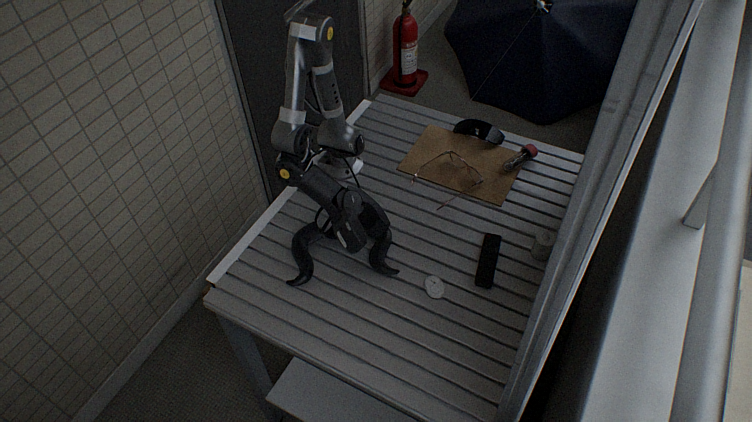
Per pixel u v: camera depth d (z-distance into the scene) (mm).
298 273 1263
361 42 2633
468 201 1389
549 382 1840
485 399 1060
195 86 1719
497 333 1141
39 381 1559
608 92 401
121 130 1518
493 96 2790
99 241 1583
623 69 383
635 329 829
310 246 1314
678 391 585
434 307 1189
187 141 1772
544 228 1336
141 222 1709
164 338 2005
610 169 446
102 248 1602
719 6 1430
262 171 2237
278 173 1187
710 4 1438
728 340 610
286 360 1928
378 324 1168
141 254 1758
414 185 1433
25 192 1323
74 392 1699
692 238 937
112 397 1859
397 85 2943
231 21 1772
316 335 1156
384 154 1517
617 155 433
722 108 1159
